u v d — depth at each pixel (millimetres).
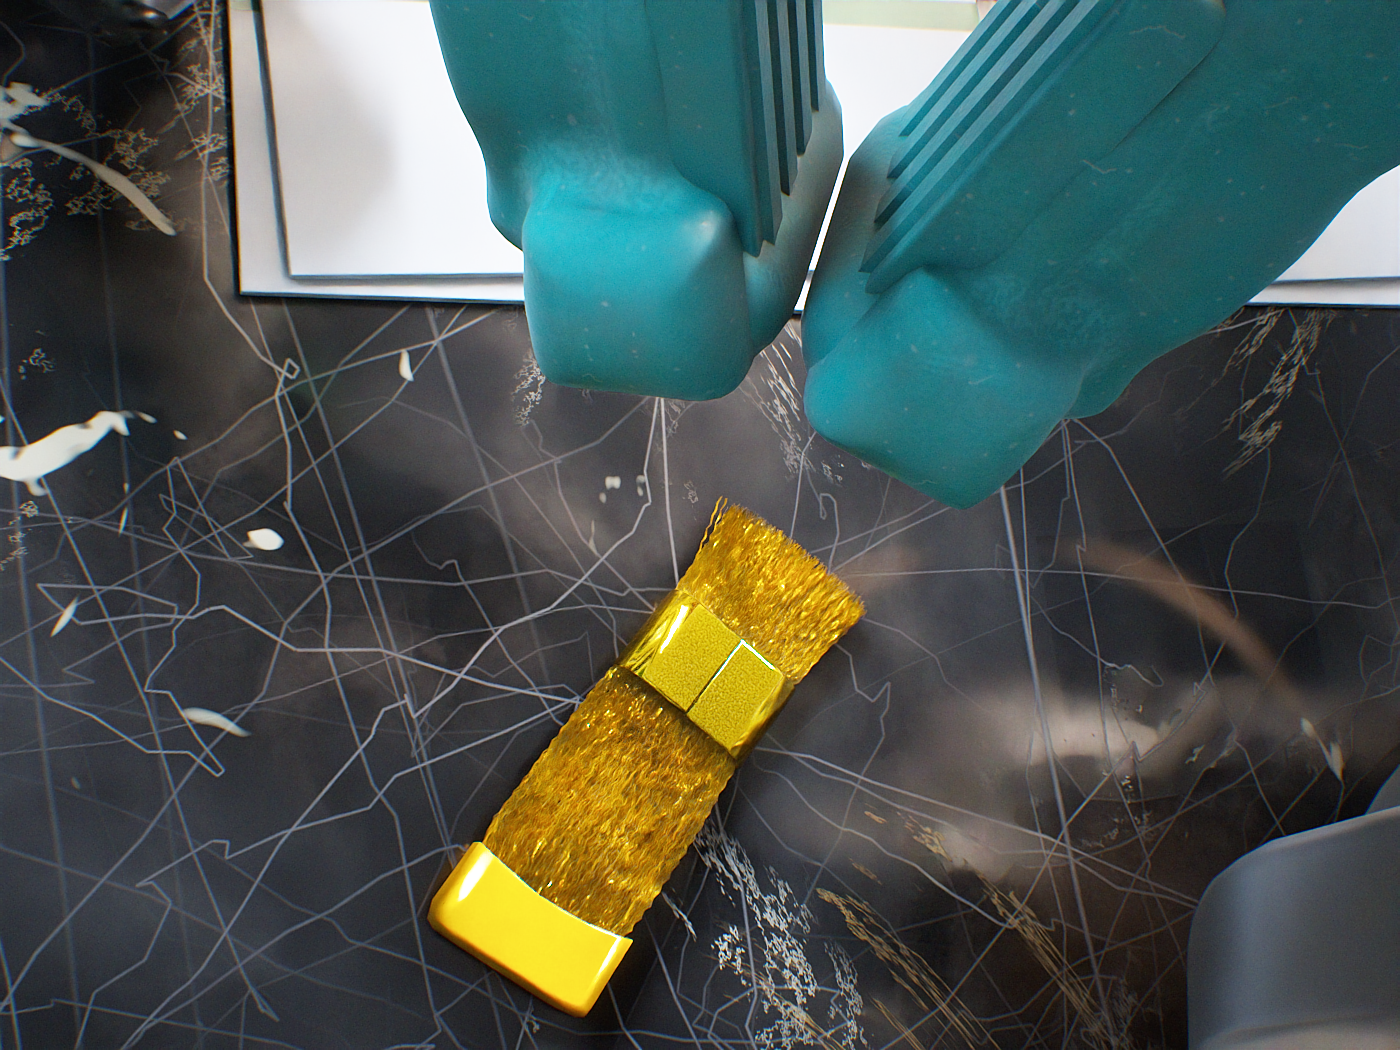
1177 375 231
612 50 98
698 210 105
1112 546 221
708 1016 187
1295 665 228
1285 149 95
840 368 109
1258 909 170
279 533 181
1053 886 207
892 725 204
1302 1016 157
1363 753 229
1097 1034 205
